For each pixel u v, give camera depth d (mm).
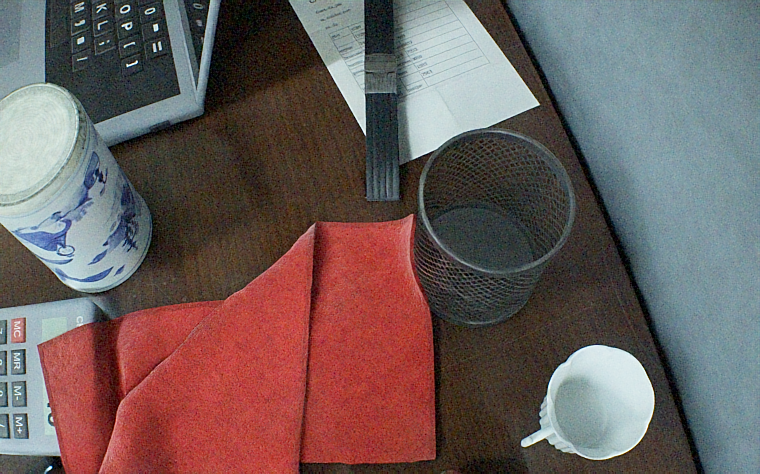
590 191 451
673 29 319
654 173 383
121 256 402
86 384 372
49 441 362
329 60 494
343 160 459
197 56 434
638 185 407
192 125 472
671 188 368
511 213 432
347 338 404
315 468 378
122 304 417
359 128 470
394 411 387
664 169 370
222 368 392
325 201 447
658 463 374
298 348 399
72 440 358
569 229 332
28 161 315
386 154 445
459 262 326
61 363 378
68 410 366
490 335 410
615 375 359
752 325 309
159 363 398
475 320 411
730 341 335
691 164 339
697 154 331
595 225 440
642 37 353
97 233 366
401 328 407
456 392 396
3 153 317
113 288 422
